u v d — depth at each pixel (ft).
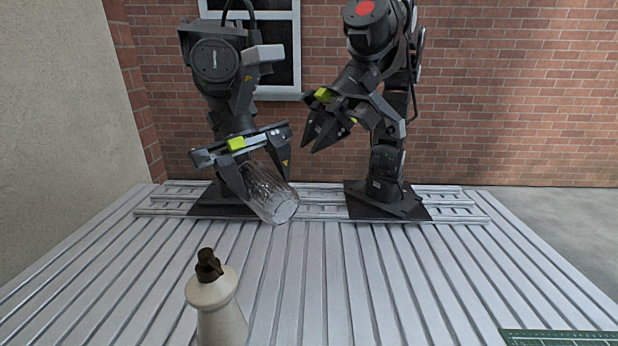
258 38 0.945
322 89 1.313
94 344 1.280
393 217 2.119
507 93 7.598
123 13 3.046
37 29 2.113
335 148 8.485
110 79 2.880
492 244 1.963
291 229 2.170
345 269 1.749
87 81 2.591
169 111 8.118
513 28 6.889
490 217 2.284
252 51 0.920
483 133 8.129
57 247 1.892
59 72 2.306
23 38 2.013
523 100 7.669
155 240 1.973
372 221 2.186
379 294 1.559
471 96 7.665
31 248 2.104
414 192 2.487
